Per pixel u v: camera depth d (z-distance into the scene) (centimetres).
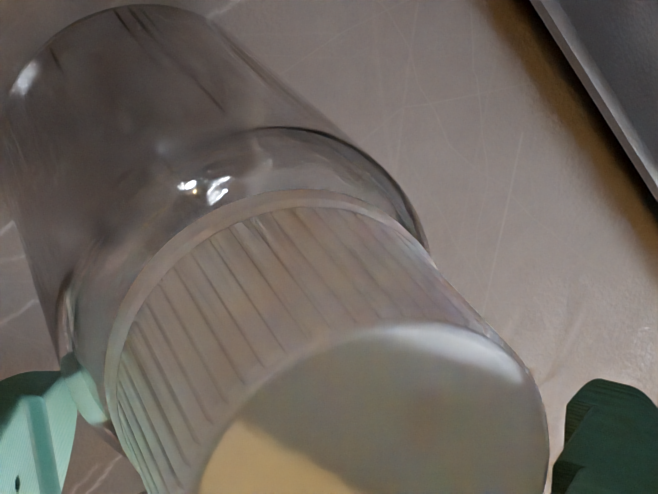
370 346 8.7
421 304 9.0
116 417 10.6
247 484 8.8
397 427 9.0
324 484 9.0
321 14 17.0
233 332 9.0
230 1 16.5
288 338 8.6
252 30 16.7
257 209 10.3
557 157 19.1
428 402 9.0
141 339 10.0
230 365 8.8
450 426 9.2
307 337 8.6
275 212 10.3
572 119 19.0
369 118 17.8
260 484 8.8
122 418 10.4
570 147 19.1
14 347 17.3
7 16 15.6
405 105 17.9
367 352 8.7
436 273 10.1
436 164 18.5
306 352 8.5
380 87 17.7
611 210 19.9
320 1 16.9
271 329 8.9
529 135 18.8
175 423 9.0
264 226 10.1
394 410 8.9
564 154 19.2
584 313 20.5
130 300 10.4
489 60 18.1
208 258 10.0
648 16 18.1
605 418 10.5
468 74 18.1
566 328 20.4
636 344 21.1
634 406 10.7
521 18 18.0
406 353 8.8
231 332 9.0
